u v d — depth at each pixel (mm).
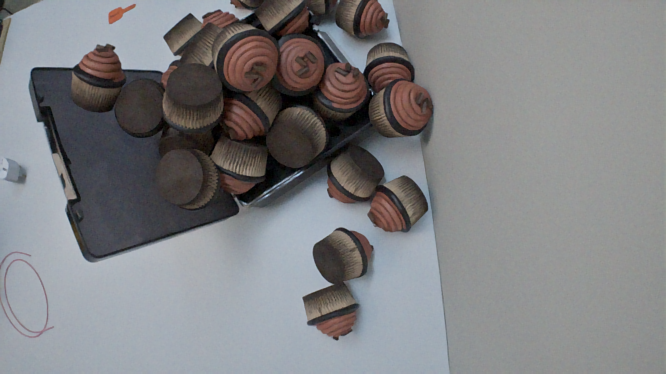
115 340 463
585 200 149
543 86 180
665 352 83
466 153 328
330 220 503
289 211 508
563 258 170
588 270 145
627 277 115
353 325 468
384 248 492
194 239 501
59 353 452
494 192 269
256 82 356
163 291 483
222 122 393
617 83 119
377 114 433
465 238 354
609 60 121
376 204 457
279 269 489
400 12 536
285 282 485
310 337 465
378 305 474
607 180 131
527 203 213
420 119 418
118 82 361
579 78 145
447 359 450
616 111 122
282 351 461
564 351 161
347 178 457
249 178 407
